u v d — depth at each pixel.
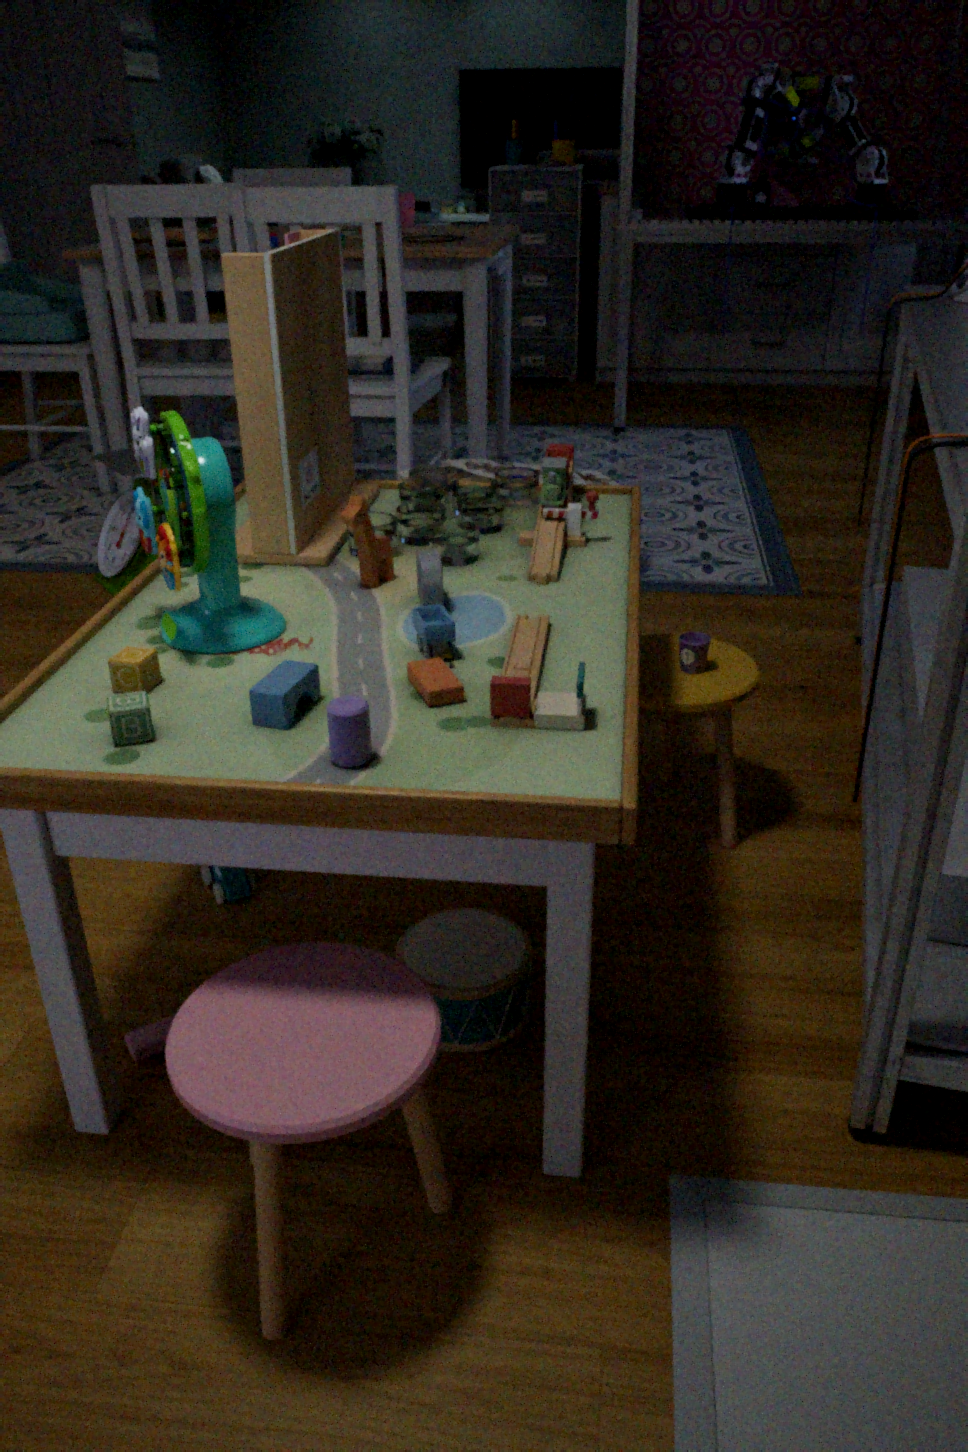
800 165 4.542
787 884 1.771
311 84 8.971
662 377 5.138
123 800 1.071
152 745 1.142
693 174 4.601
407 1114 1.168
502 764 1.100
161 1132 1.347
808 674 2.438
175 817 1.073
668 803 1.985
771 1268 1.169
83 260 3.212
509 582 1.533
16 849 1.161
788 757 2.122
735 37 4.366
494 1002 1.433
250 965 1.175
